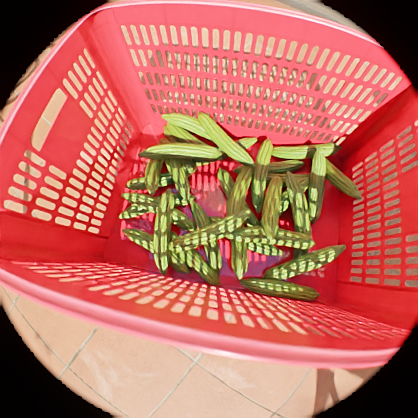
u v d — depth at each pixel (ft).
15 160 0.731
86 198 1.804
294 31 0.886
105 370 1.430
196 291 1.058
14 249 0.801
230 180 1.687
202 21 0.925
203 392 1.400
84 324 1.523
